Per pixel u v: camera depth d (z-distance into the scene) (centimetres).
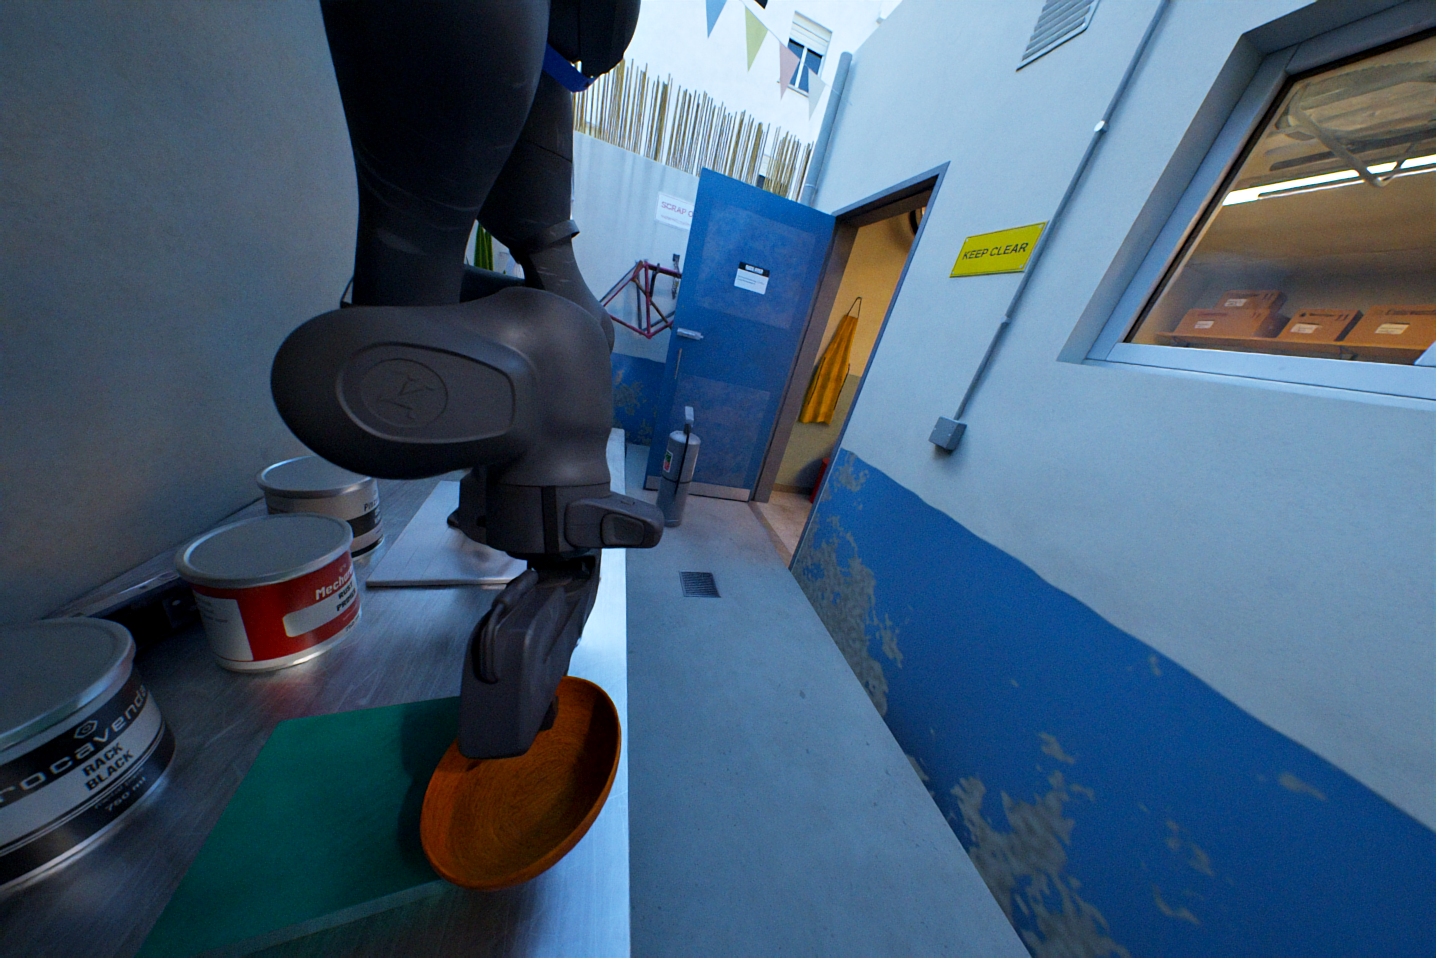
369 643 39.7
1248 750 67.0
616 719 26.5
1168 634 77.8
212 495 49.7
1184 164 88.3
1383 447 58.9
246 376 52.2
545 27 23.0
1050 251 109.2
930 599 132.2
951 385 135.2
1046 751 94.9
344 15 18.3
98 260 36.1
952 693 120.2
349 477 47.1
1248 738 67.1
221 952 20.5
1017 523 108.3
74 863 22.9
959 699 117.8
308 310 61.1
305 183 57.4
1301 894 60.6
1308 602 63.3
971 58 145.4
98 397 37.4
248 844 23.3
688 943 81.5
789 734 130.9
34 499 34.0
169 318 42.4
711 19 160.2
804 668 159.7
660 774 110.0
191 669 33.7
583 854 28.7
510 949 23.8
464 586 49.6
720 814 104.5
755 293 237.4
